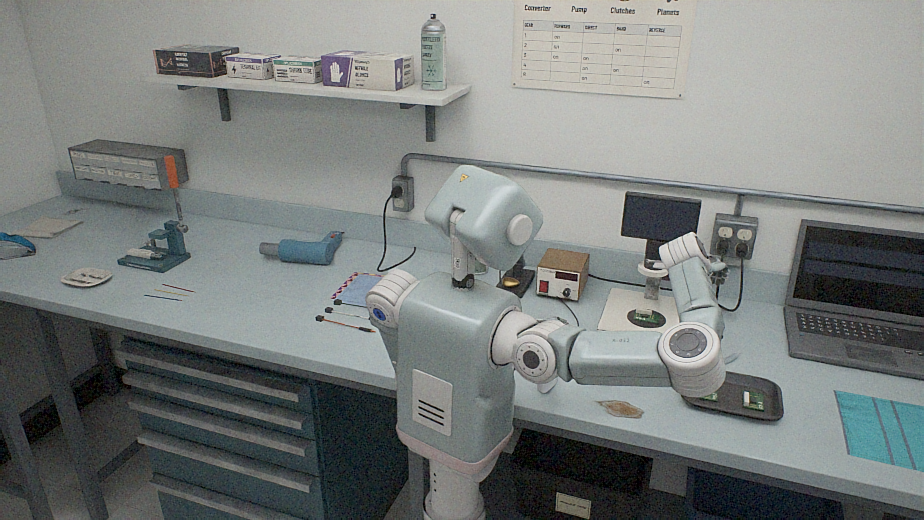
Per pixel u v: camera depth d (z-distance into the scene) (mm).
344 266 2000
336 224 2187
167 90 2236
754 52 1592
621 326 1643
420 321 1055
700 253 1034
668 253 1056
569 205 1906
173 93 2232
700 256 1034
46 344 1951
